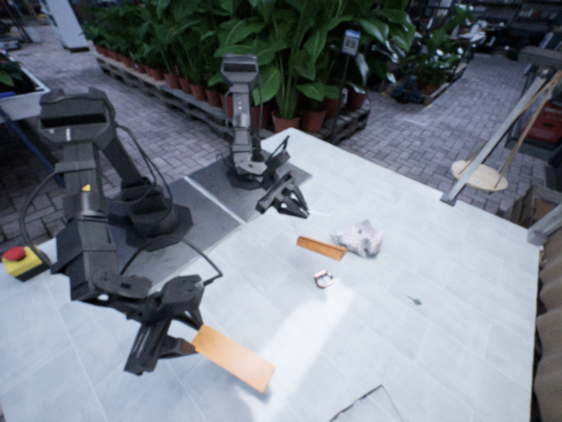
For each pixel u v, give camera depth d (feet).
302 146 3.996
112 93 11.604
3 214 5.598
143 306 1.097
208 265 2.234
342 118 8.481
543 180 7.912
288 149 3.898
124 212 2.369
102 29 11.579
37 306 1.883
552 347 1.775
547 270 2.277
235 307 1.959
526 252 2.553
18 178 6.586
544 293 2.140
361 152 8.646
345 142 9.136
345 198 3.057
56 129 1.191
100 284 0.959
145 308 1.073
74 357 1.648
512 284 2.255
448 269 2.342
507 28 24.857
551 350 1.770
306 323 1.895
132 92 11.842
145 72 10.919
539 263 3.515
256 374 1.211
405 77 14.927
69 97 1.293
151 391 1.534
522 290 2.214
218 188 2.992
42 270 2.079
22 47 17.332
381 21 5.952
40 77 12.770
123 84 12.637
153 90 10.678
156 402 1.496
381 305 2.036
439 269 2.336
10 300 1.906
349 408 1.412
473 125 11.026
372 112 11.568
